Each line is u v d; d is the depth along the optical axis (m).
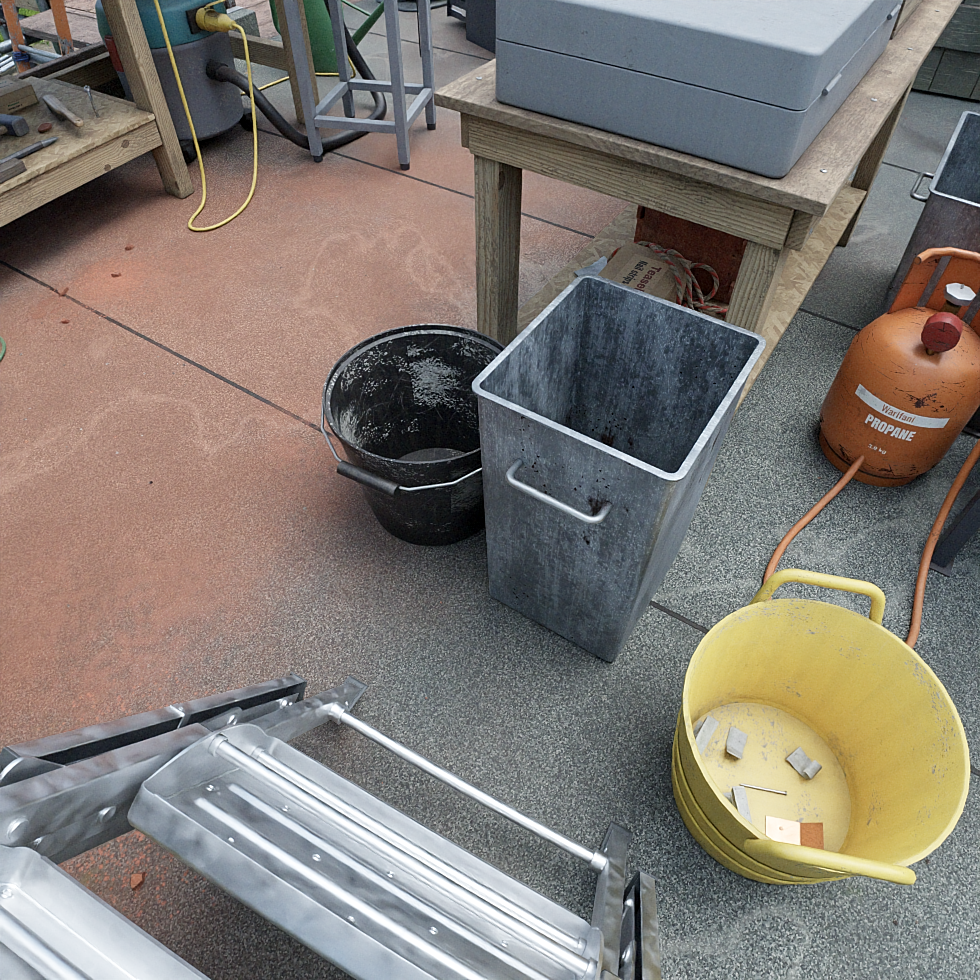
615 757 0.998
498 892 0.670
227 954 0.838
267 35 2.874
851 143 0.863
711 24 0.732
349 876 0.609
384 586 1.178
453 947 0.576
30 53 3.075
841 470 1.335
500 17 0.845
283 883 0.505
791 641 0.933
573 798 0.962
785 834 0.922
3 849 0.427
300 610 1.148
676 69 0.773
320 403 1.453
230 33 2.238
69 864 0.899
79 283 1.733
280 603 1.156
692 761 0.792
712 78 0.759
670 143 0.834
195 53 1.938
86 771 0.497
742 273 0.921
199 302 1.677
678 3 0.778
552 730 1.023
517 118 0.908
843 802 0.948
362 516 1.271
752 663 0.972
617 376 1.034
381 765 0.990
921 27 1.167
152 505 1.285
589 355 1.038
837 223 1.611
